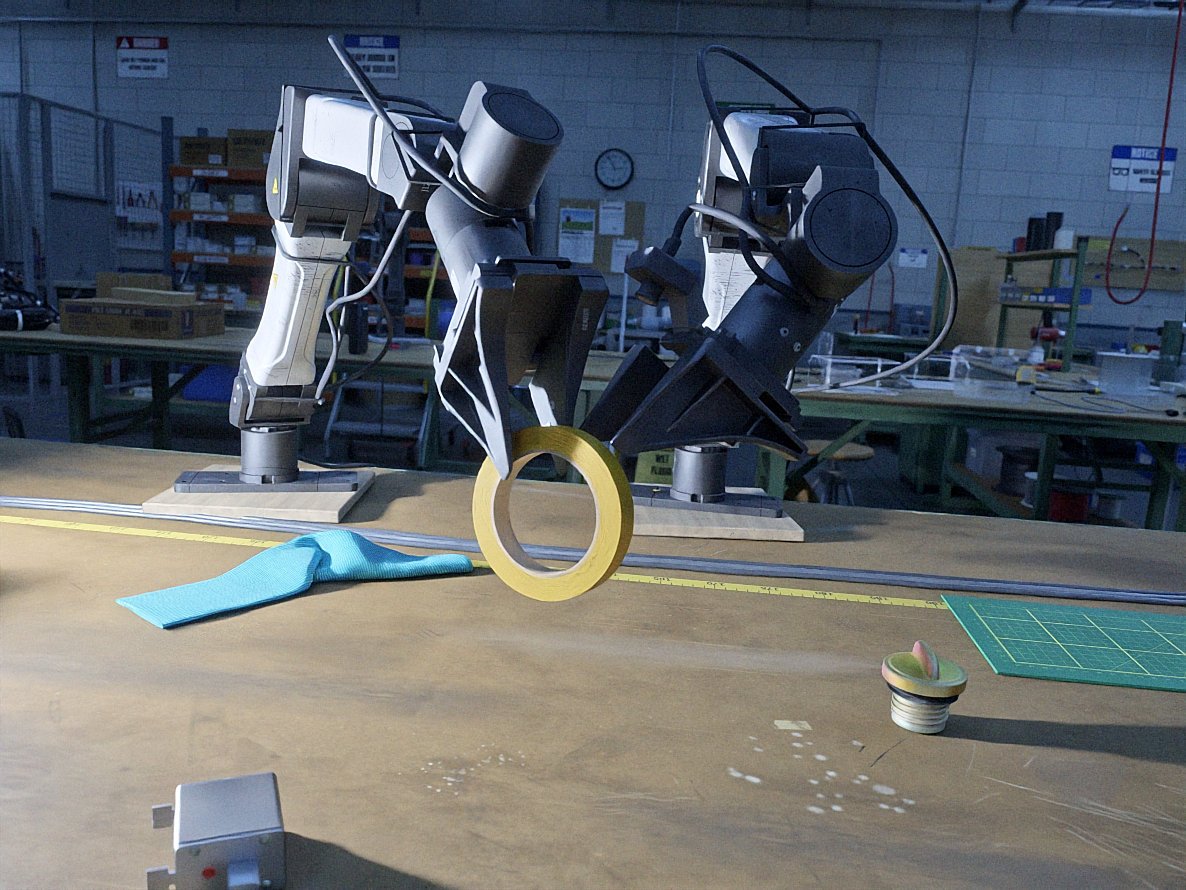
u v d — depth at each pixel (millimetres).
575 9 7513
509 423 559
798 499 3360
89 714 540
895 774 526
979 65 7227
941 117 7323
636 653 680
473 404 590
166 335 3056
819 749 551
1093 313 7429
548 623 730
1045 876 437
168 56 7965
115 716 540
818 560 945
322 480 1065
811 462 3156
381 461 5543
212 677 599
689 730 566
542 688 613
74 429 3202
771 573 879
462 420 584
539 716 573
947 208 7430
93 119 8118
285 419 1063
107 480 1106
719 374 552
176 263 8266
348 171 861
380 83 7794
